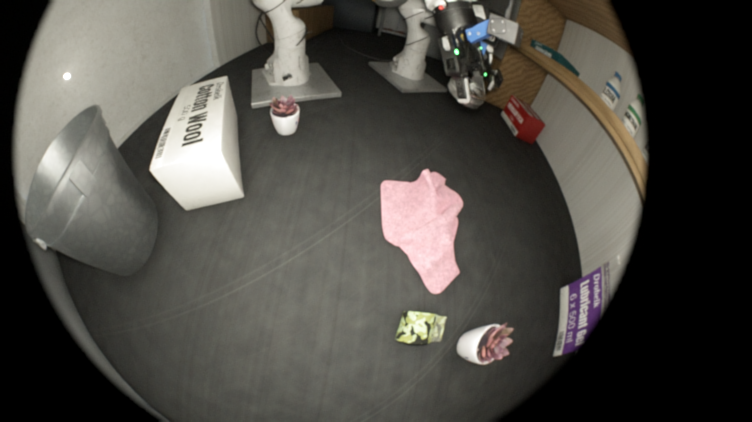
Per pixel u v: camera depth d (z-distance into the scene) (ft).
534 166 1.650
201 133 0.925
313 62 2.931
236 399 0.268
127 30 1.039
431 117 2.068
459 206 1.133
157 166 0.731
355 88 2.359
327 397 0.372
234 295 0.743
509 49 1.970
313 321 0.707
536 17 1.281
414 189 1.318
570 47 0.985
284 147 1.534
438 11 0.710
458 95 0.796
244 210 1.116
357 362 0.542
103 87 1.011
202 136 0.909
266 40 3.800
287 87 2.132
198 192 0.975
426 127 1.909
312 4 1.681
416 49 2.372
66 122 0.562
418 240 0.991
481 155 1.680
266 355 0.534
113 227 0.476
